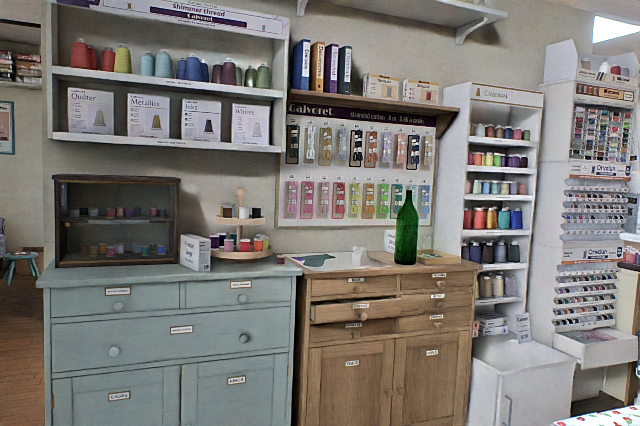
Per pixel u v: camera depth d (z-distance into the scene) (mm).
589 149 2441
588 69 2405
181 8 1727
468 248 2482
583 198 2448
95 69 1729
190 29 1903
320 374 1852
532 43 2605
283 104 1916
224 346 1668
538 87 2655
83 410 1515
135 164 1884
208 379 1664
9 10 3993
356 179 2248
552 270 2481
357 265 1918
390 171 2316
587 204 2502
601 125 2507
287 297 1742
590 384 2659
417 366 2039
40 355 2970
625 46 4266
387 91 2163
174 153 1937
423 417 2081
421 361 2044
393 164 2319
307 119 2122
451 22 2313
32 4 3812
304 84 1949
